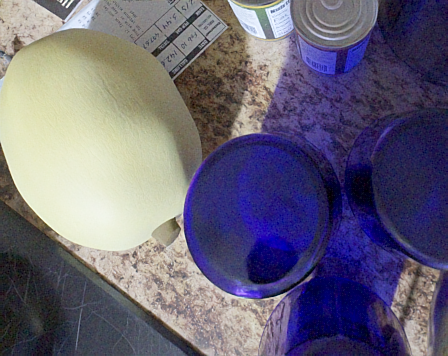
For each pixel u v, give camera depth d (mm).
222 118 450
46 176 313
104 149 315
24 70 347
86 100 327
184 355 375
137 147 325
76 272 404
